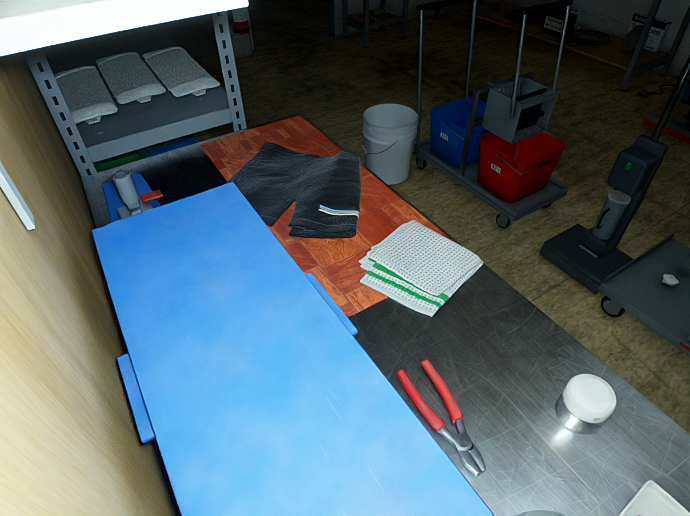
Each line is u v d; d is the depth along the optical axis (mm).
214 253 514
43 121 810
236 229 544
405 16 4288
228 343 422
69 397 289
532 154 2322
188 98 1260
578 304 1904
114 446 345
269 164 1070
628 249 2149
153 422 365
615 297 1732
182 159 1109
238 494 323
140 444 445
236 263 501
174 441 353
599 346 1745
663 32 3525
